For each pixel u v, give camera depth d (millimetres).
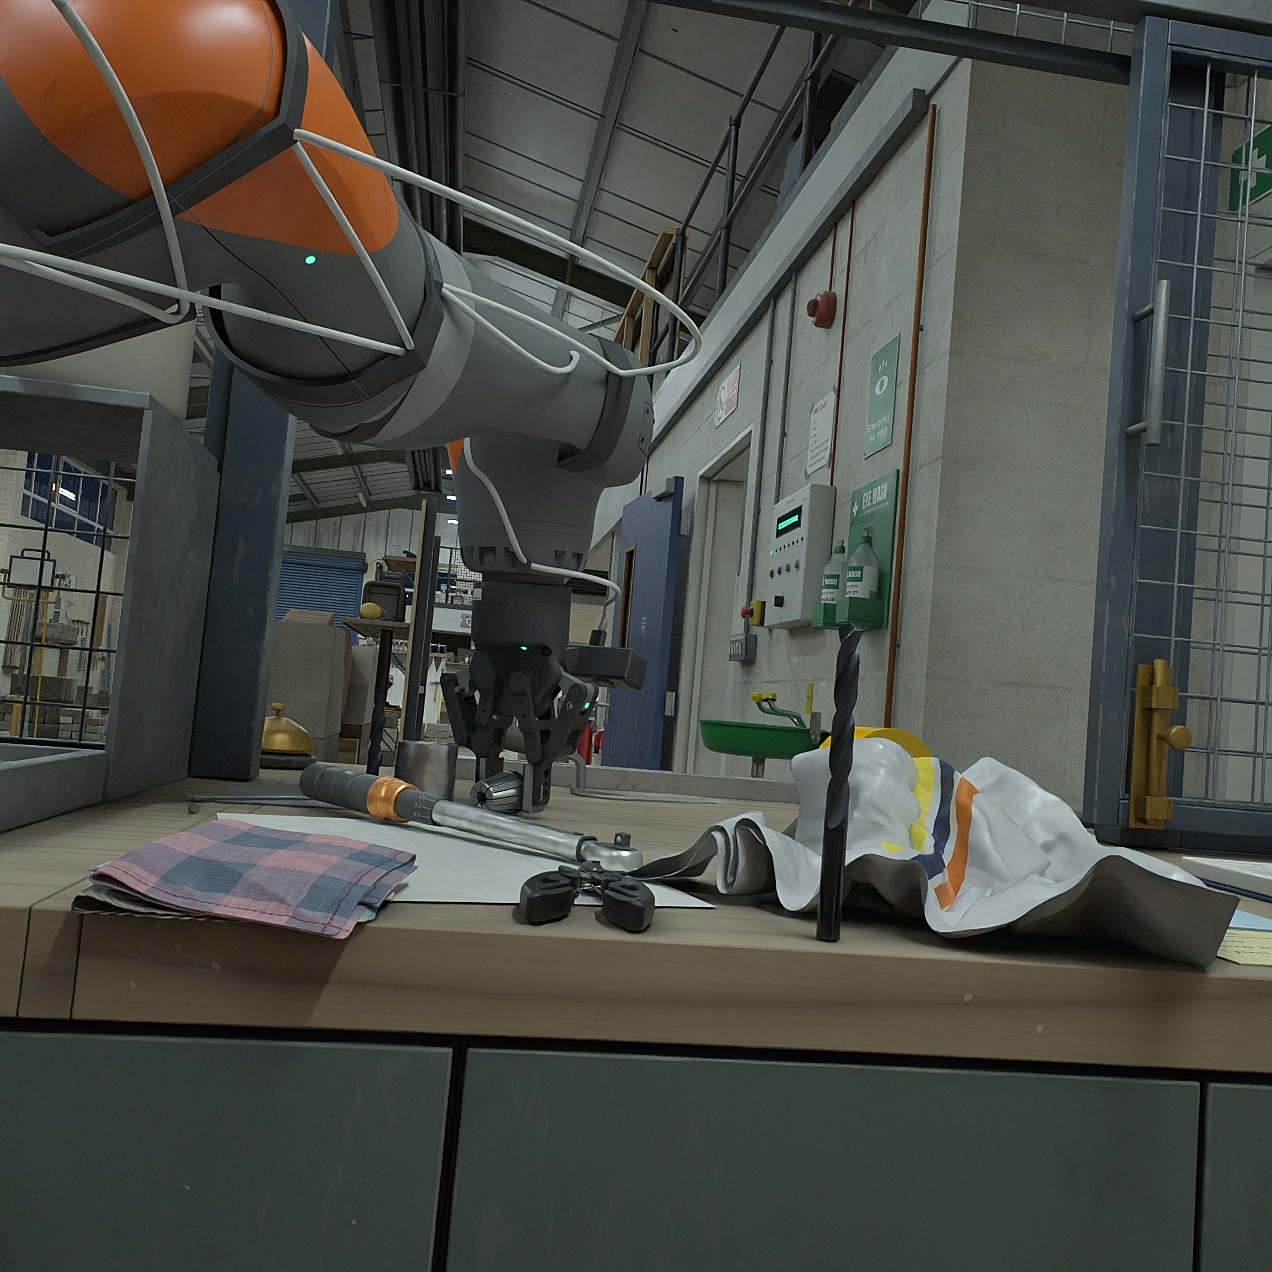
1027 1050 477
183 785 912
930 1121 472
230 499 996
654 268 7255
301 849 490
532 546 843
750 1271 457
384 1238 437
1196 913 480
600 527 8407
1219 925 477
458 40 8026
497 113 10443
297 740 1167
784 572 3201
